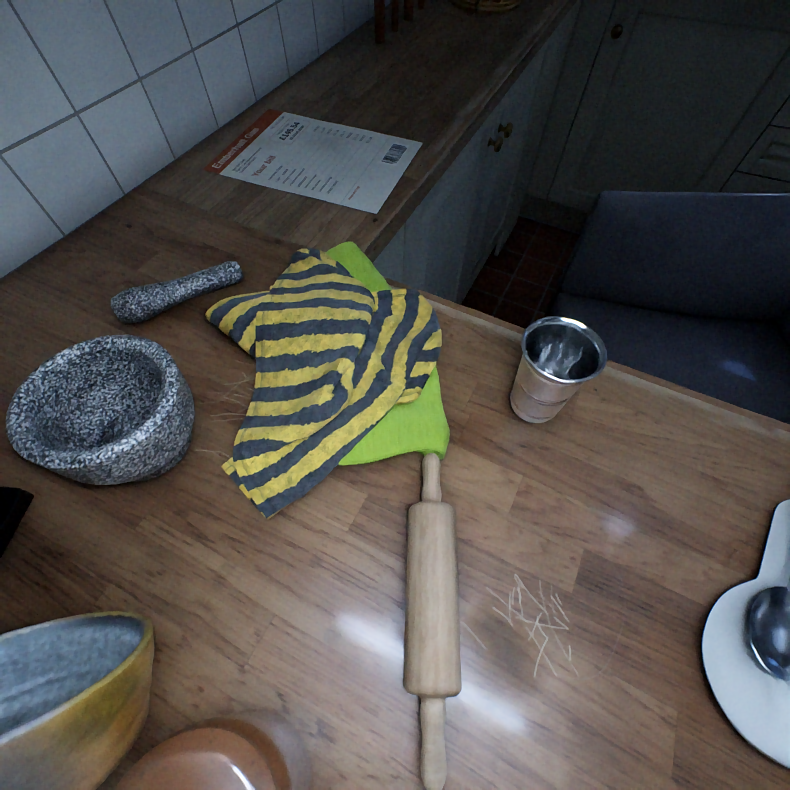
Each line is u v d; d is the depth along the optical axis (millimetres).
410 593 332
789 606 347
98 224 606
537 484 413
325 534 386
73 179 574
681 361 1005
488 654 339
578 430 445
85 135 567
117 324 511
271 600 357
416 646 309
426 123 765
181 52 638
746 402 955
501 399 463
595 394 468
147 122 631
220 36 683
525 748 309
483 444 435
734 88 1379
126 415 420
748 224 965
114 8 547
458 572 371
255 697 322
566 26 1325
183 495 403
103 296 535
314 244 591
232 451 427
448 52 916
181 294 510
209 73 689
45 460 321
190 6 626
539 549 381
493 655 338
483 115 823
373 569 371
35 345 493
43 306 524
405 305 506
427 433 412
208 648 339
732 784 303
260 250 583
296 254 521
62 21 507
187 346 496
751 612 340
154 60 609
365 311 451
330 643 341
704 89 1409
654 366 1006
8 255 543
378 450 412
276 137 732
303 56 856
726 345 1032
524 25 991
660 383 477
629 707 323
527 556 378
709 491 412
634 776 303
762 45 1292
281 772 234
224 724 243
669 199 970
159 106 638
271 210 629
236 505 399
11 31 474
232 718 249
